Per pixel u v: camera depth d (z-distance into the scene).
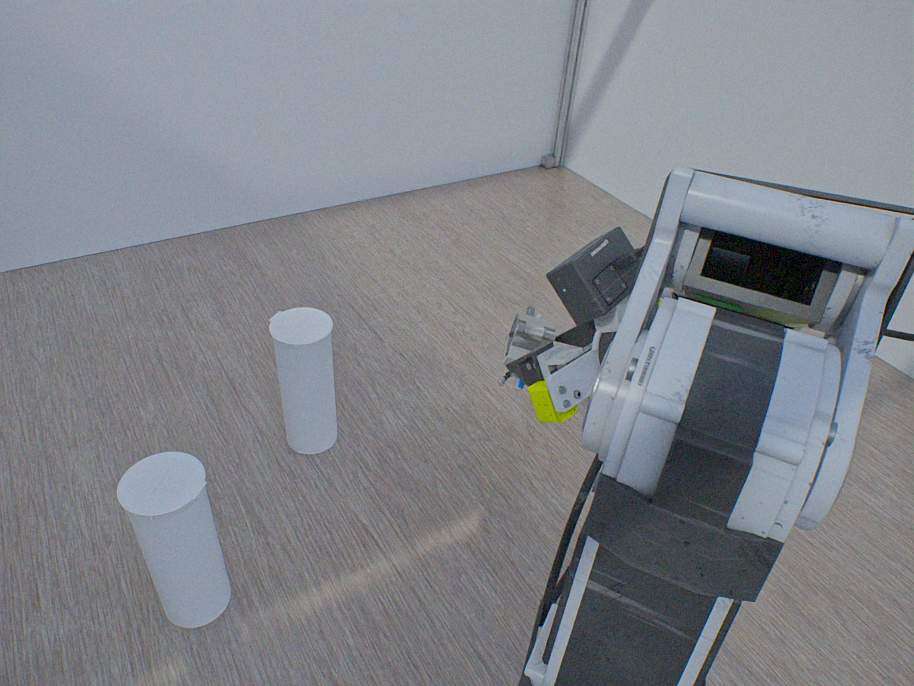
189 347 0.754
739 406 0.197
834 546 0.598
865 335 0.218
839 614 0.545
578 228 1.041
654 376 0.206
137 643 0.488
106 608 0.507
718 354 0.205
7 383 0.689
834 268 0.238
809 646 0.521
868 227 0.215
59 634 0.489
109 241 0.893
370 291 0.866
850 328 0.227
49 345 0.740
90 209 0.858
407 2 0.928
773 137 0.864
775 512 0.196
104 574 0.529
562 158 1.218
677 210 0.235
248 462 0.629
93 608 0.507
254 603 0.518
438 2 0.952
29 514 0.568
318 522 0.581
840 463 0.203
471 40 1.013
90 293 0.821
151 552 0.444
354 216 1.023
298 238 0.959
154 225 0.913
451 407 0.706
